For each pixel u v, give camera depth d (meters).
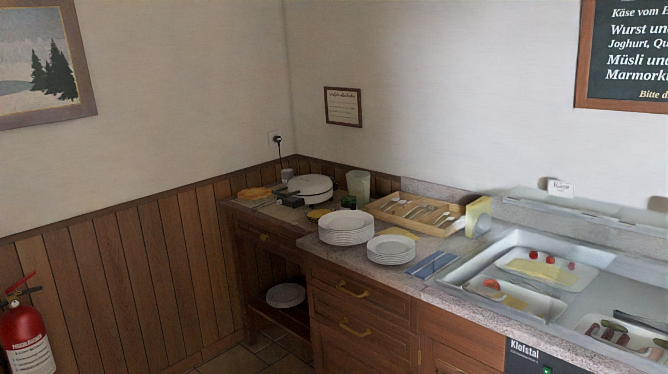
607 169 1.634
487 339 1.368
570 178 1.731
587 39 1.553
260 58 2.558
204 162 2.443
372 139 2.373
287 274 2.961
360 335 1.721
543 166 1.791
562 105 1.685
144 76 2.161
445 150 2.083
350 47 2.320
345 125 2.462
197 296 2.550
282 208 2.340
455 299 1.424
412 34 2.051
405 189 2.274
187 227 2.437
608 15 1.503
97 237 2.143
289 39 2.620
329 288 1.847
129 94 2.131
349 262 1.690
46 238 2.002
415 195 2.170
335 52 2.400
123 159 2.164
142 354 2.393
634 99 1.511
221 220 2.567
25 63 1.829
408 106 2.164
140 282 2.318
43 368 1.932
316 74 2.539
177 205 2.378
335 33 2.367
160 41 2.182
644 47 1.457
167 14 2.182
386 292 1.633
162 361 2.477
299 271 3.028
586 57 1.569
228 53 2.425
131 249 2.259
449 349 1.483
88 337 2.195
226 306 2.690
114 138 2.121
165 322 2.449
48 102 1.904
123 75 2.099
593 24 1.538
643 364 1.114
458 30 1.894
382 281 1.592
